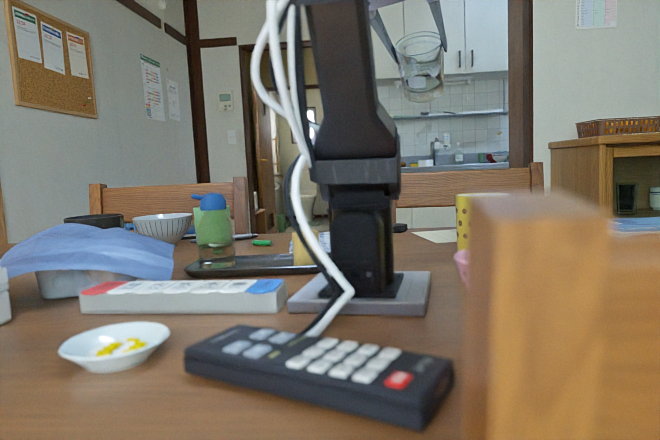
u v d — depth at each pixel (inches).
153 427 10.77
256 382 12.06
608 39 70.90
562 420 5.16
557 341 4.93
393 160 18.31
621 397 5.45
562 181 68.72
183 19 156.48
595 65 71.43
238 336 14.02
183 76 154.53
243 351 12.83
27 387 13.19
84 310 20.12
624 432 5.56
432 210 138.36
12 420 11.40
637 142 56.68
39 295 23.83
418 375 10.88
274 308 18.86
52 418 11.40
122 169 114.04
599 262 4.70
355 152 18.55
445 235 36.74
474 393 5.99
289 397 11.57
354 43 15.69
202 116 163.37
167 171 139.41
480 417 5.71
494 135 156.61
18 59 80.55
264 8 158.15
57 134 90.67
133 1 121.84
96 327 18.24
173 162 143.94
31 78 83.50
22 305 22.04
